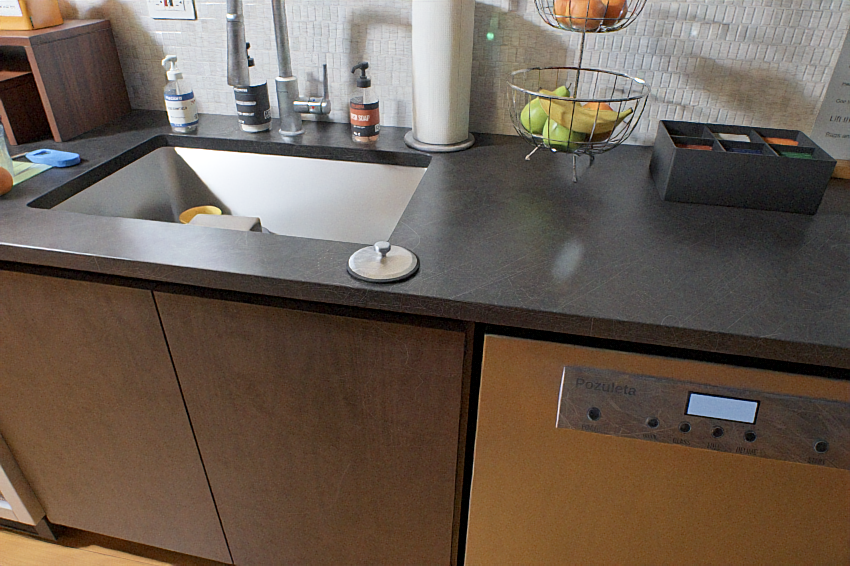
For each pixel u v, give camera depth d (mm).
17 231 837
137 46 1318
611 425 737
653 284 731
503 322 699
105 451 1065
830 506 775
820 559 833
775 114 1121
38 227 848
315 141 1198
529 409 792
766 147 942
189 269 757
